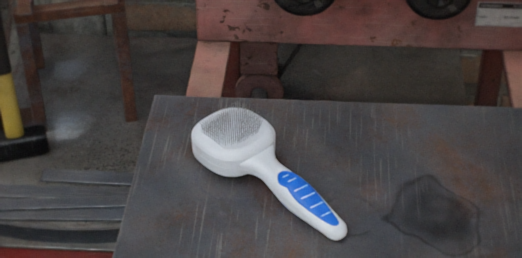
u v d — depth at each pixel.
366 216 1.204
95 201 1.690
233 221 1.200
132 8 2.082
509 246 1.163
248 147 1.223
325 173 1.264
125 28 1.747
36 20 1.705
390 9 1.493
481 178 1.253
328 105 1.371
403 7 1.489
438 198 1.227
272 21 1.521
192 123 1.344
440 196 1.229
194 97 1.388
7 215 1.674
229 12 1.517
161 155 1.295
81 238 1.620
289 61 1.731
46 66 2.008
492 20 1.491
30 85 1.781
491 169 1.266
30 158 1.792
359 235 1.180
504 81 2.124
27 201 1.692
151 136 1.325
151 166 1.279
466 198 1.226
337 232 1.163
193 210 1.216
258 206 1.220
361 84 1.949
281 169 1.214
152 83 1.960
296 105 1.372
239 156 1.216
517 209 1.210
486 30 1.503
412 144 1.305
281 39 1.539
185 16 2.084
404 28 1.511
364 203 1.221
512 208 1.212
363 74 1.974
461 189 1.238
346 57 2.019
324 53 2.031
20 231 1.625
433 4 1.379
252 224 1.196
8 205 1.685
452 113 1.354
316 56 2.023
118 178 1.741
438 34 1.513
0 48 1.656
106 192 1.714
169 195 1.237
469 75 2.121
